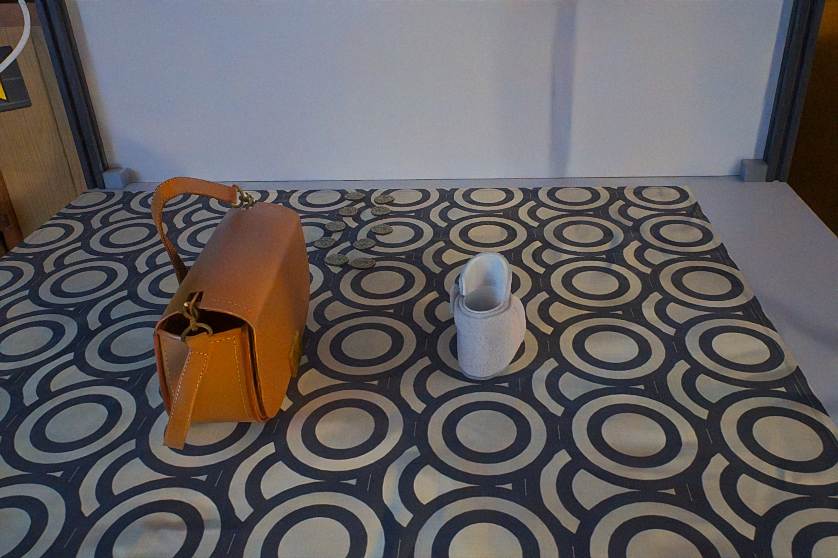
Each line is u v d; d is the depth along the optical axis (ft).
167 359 1.932
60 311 2.808
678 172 3.696
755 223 3.199
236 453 2.071
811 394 2.180
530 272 2.905
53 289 2.964
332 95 3.658
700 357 2.364
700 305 2.636
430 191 3.679
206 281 2.003
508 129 3.665
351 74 3.600
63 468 2.051
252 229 2.297
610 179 3.714
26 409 2.291
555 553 1.722
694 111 3.544
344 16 3.471
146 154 3.899
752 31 3.350
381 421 2.161
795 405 2.141
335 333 2.585
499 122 3.651
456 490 1.909
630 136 3.629
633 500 1.853
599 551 1.721
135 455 2.083
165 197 2.120
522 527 1.793
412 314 2.672
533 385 2.277
